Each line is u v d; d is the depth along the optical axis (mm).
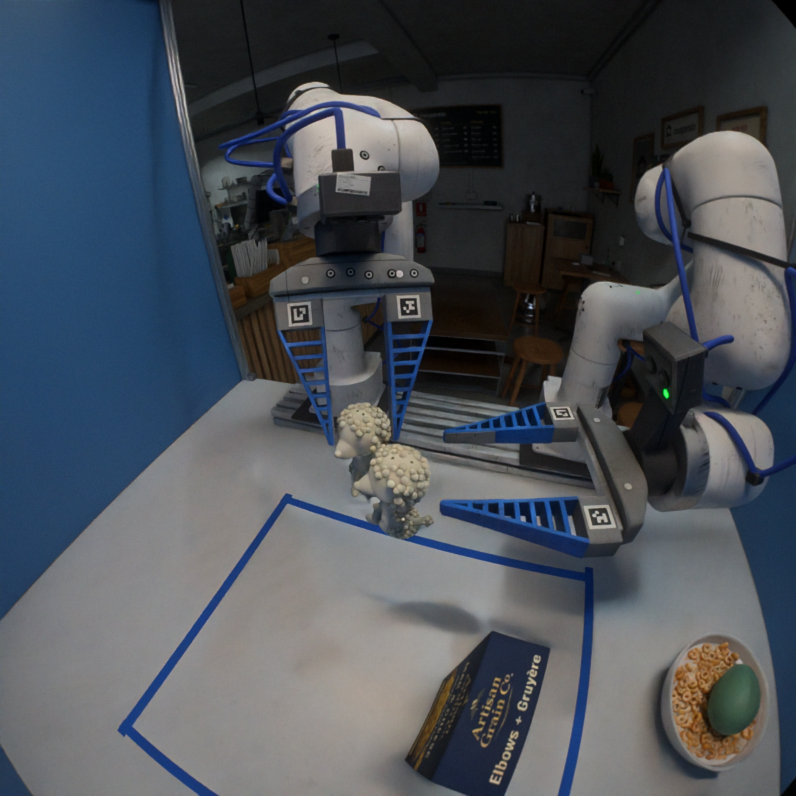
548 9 1135
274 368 1637
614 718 197
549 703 240
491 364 2082
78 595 416
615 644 265
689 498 146
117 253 516
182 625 383
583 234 2984
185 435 742
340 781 217
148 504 576
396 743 245
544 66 2167
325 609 393
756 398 304
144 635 368
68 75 308
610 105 1818
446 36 1869
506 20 1433
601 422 214
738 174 94
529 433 245
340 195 150
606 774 151
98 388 537
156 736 256
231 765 234
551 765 183
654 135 1232
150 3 348
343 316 553
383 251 478
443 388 2208
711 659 167
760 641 162
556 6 1069
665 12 561
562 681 255
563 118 2582
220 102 2861
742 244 107
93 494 548
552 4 1060
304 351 1862
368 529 489
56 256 415
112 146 436
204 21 1375
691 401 131
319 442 668
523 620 330
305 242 1602
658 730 161
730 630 200
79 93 340
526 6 1175
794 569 157
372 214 157
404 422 641
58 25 244
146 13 355
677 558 317
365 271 239
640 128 1396
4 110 253
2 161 286
